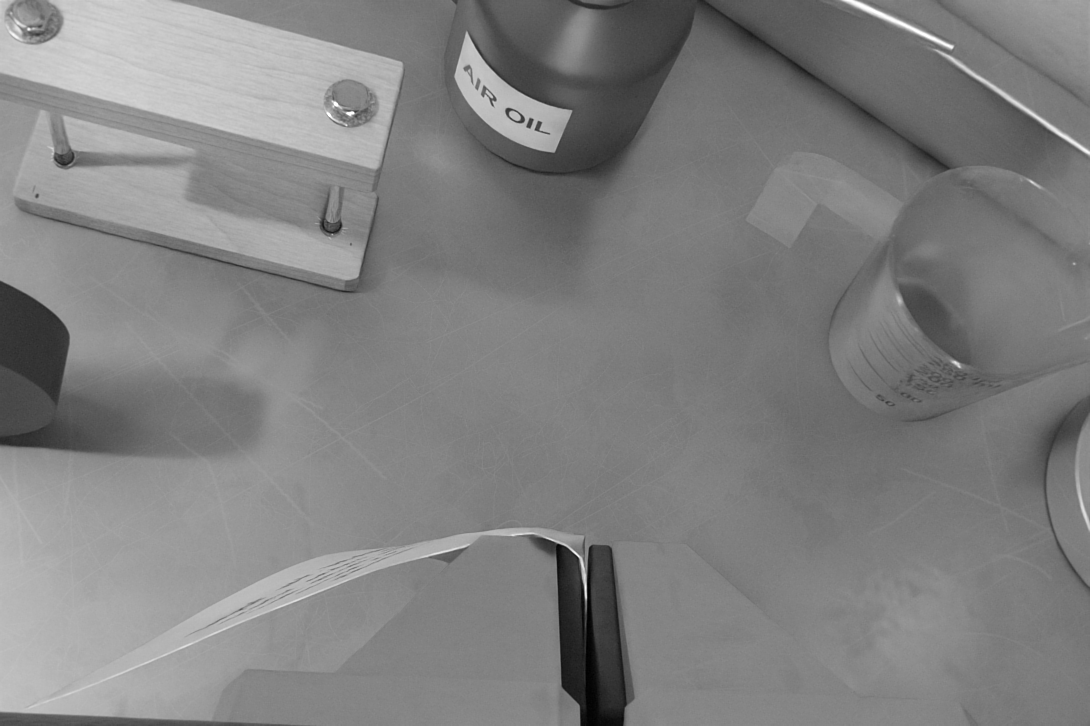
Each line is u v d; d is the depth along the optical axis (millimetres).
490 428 588
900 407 597
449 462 582
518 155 610
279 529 564
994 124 616
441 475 580
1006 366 605
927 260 623
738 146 642
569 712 99
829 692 109
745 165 640
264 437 573
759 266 628
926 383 562
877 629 592
